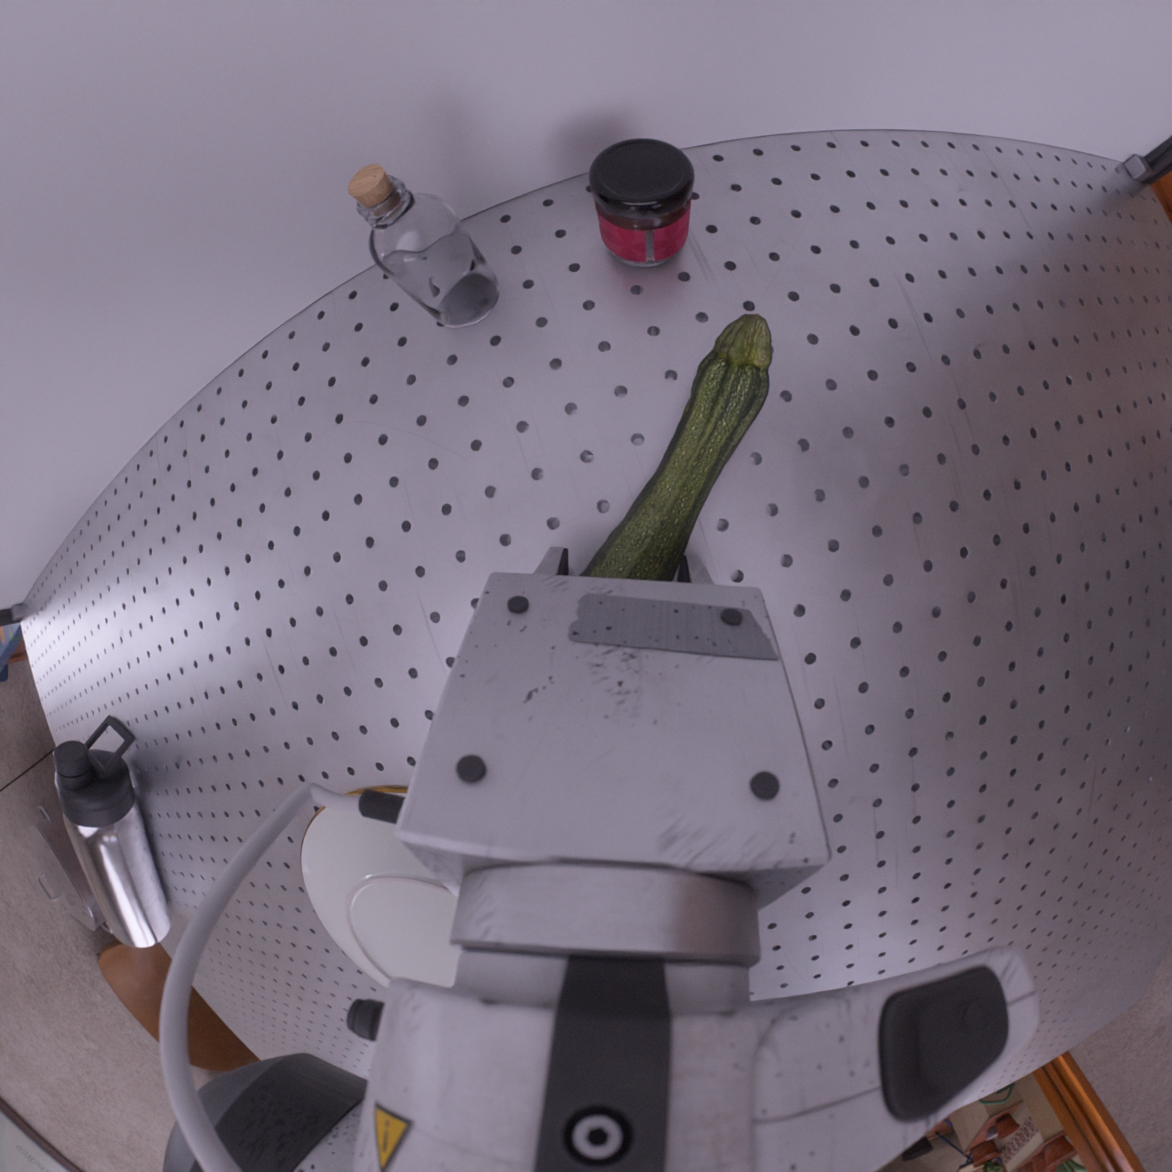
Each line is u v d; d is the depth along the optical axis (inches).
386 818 3.97
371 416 8.56
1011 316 6.58
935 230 6.56
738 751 3.49
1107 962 7.75
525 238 7.73
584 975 2.03
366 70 3.42
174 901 12.62
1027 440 6.93
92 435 7.51
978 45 2.98
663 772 3.35
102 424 7.46
